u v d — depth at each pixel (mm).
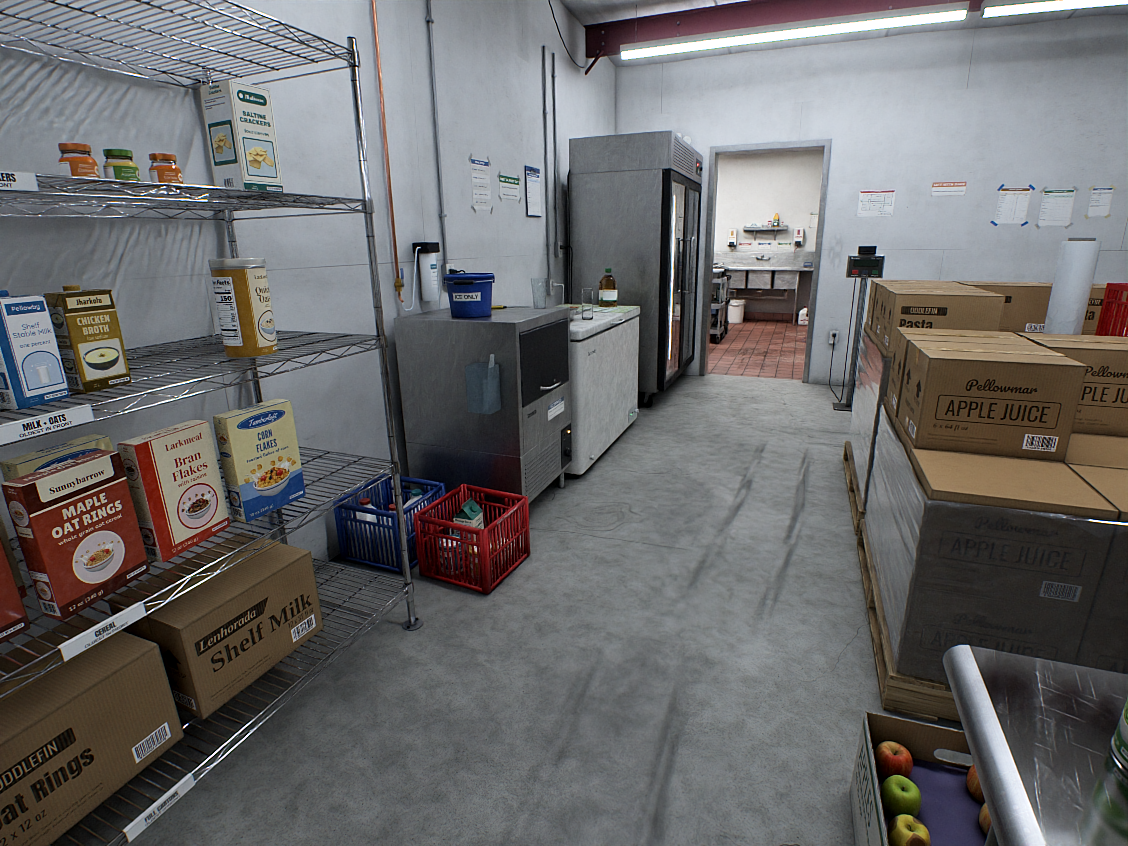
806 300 9482
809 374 5389
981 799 1165
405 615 2084
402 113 2622
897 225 4798
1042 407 1565
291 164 2086
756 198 9343
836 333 5171
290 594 1617
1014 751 460
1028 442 1601
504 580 2296
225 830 1297
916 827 1069
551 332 2724
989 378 1593
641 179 4135
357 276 2460
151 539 1251
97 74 1475
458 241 3154
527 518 2414
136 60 1502
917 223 4740
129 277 1608
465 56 3040
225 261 1341
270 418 1478
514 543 2582
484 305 2562
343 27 2243
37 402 1005
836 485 3130
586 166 4256
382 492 2655
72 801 1121
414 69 2668
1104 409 1773
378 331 1723
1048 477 1483
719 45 3952
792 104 4842
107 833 1283
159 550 1255
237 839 1276
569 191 4354
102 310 1101
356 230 2427
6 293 954
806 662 1812
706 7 4127
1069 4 3205
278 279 2085
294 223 2126
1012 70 4233
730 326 9120
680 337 4965
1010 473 1514
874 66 4553
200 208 1727
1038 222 4428
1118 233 4256
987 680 538
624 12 4215
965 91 4377
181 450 1288
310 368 2267
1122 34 3938
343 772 1450
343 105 2288
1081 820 400
